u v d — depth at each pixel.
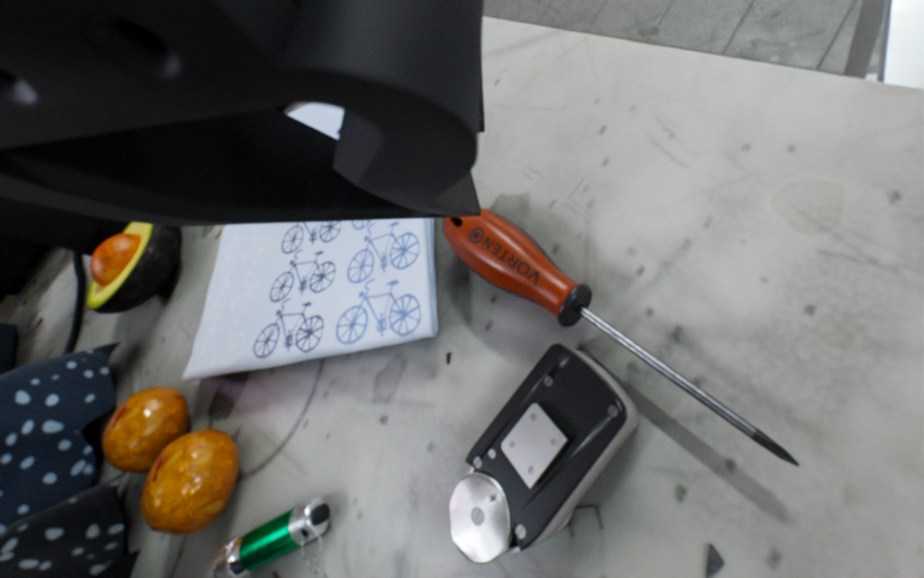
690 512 0.127
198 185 0.052
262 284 0.258
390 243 0.213
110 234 0.380
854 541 0.109
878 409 0.117
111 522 0.237
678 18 1.159
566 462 0.132
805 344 0.130
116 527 0.235
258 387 0.243
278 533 0.179
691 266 0.155
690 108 0.181
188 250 0.353
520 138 0.222
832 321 0.129
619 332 0.146
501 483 0.139
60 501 0.246
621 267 0.168
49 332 0.427
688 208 0.164
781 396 0.128
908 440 0.112
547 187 0.201
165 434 0.238
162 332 0.320
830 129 0.151
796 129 0.157
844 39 0.919
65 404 0.271
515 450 0.138
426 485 0.171
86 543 0.224
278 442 0.218
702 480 0.129
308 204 0.064
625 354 0.154
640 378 0.149
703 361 0.141
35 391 0.266
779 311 0.137
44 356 0.409
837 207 0.141
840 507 0.113
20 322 0.481
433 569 0.156
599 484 0.142
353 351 0.200
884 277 0.127
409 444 0.182
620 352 0.155
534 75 0.236
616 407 0.131
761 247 0.147
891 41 0.296
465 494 0.144
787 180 0.151
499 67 0.254
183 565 0.216
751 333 0.138
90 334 0.379
